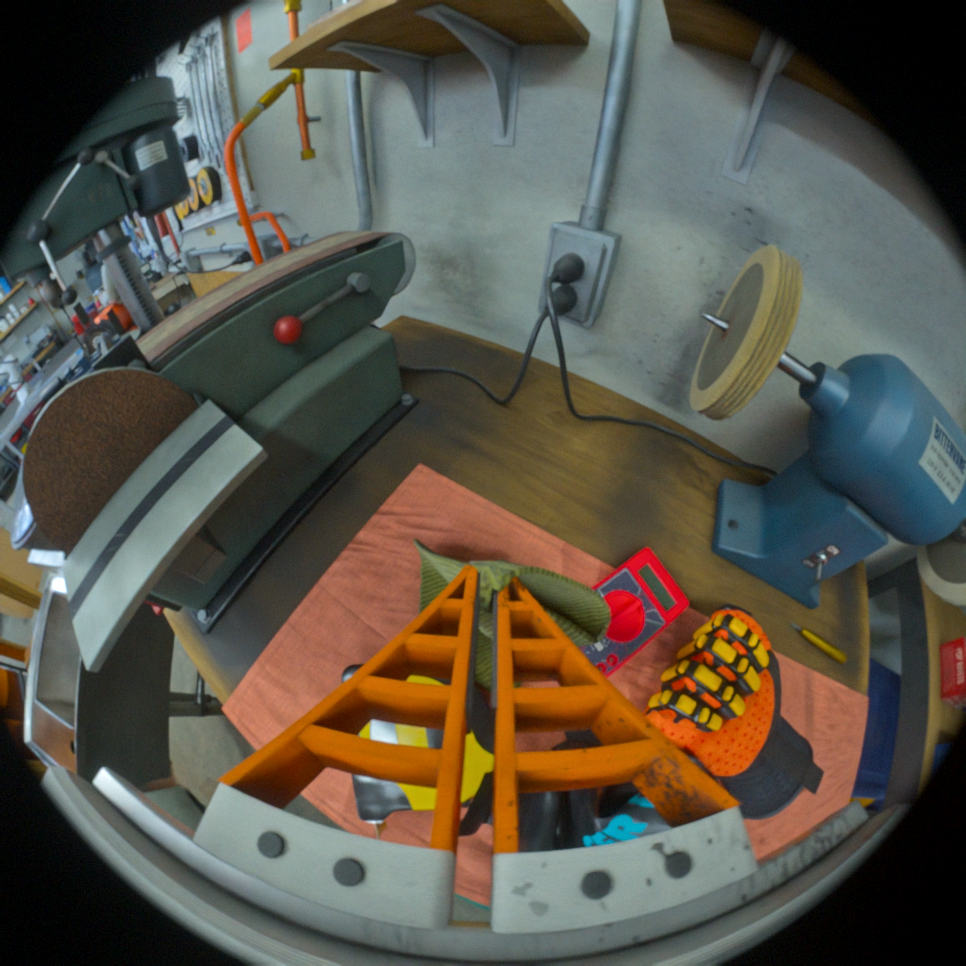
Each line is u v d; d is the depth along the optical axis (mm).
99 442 103
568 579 98
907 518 107
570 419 391
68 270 1056
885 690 223
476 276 409
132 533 108
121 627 84
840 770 118
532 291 386
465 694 52
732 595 262
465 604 79
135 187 194
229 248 579
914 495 96
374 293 295
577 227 257
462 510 308
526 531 298
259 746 166
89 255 1165
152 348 149
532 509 315
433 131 248
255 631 225
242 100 222
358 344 290
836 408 143
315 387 254
